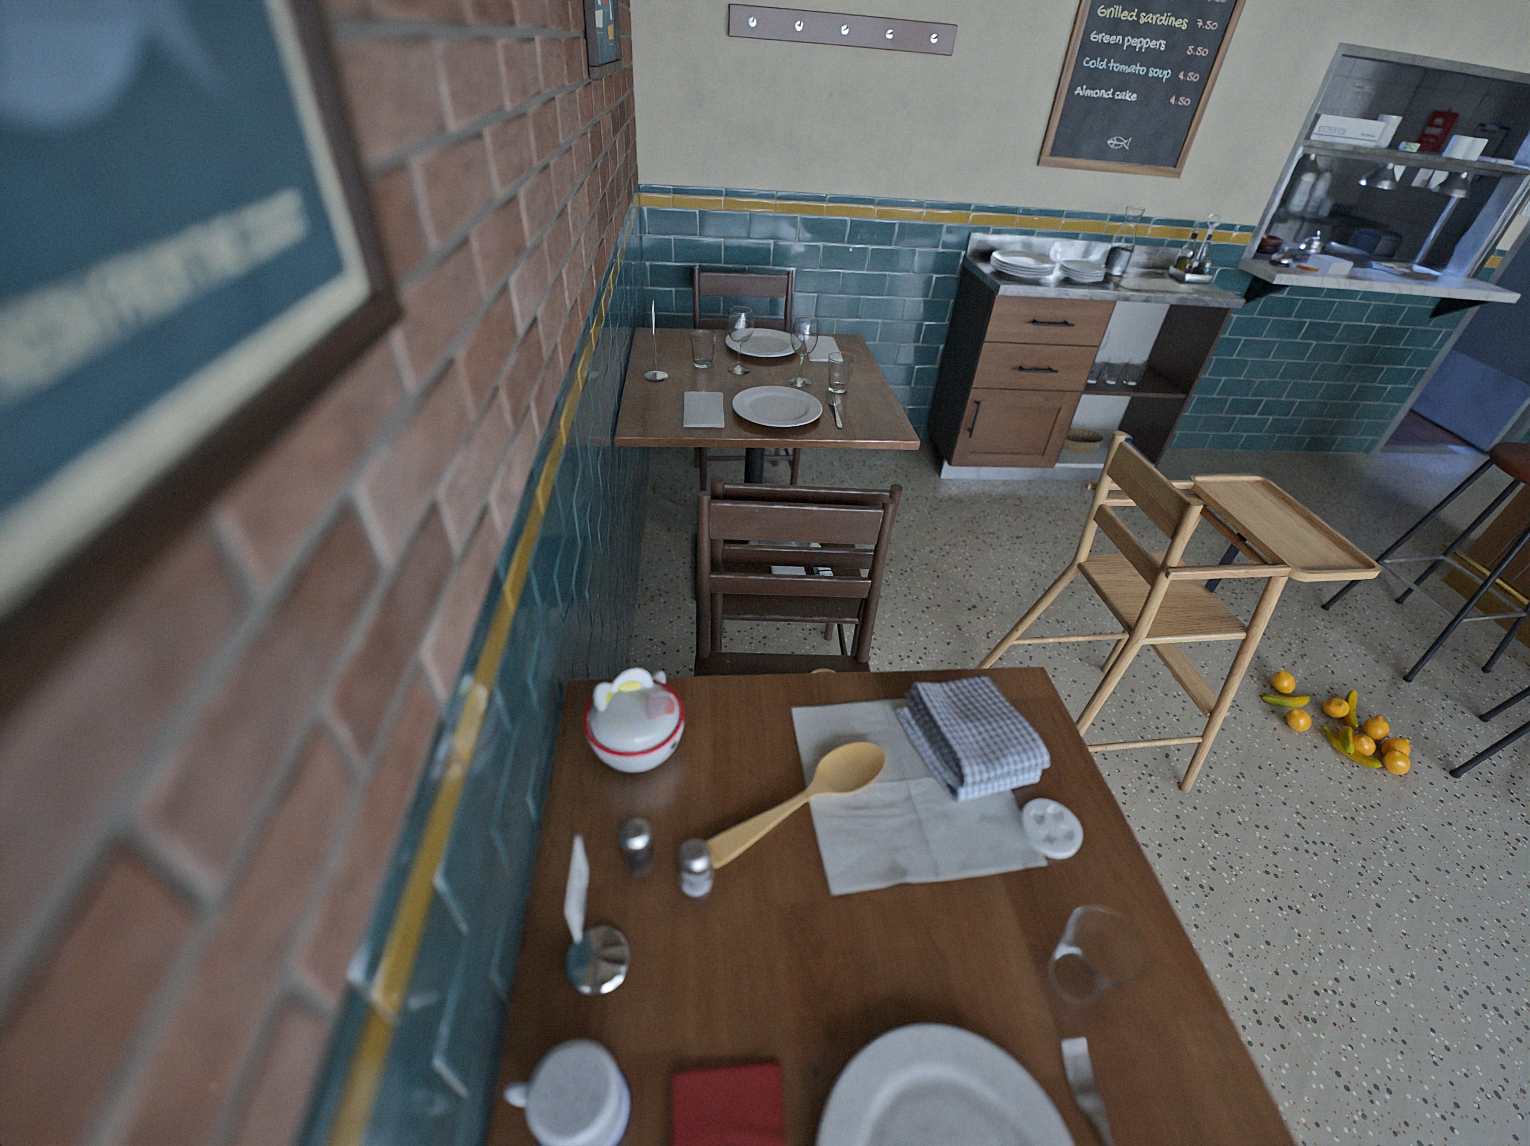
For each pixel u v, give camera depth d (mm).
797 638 2198
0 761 187
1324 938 1523
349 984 388
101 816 224
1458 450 3766
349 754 397
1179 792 1821
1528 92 3910
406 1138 446
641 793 889
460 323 584
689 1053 662
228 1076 279
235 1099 287
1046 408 2819
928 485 3021
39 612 181
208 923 276
